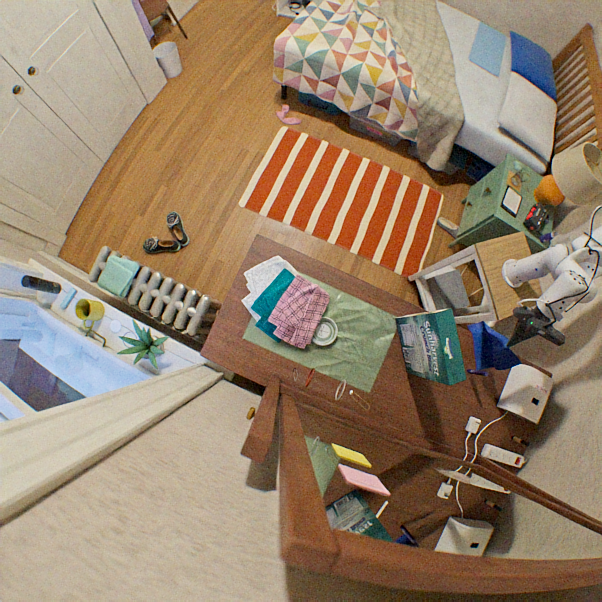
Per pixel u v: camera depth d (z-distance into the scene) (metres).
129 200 1.905
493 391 1.040
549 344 1.210
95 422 0.345
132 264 1.238
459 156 1.918
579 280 0.611
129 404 0.457
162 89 2.034
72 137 1.502
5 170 1.140
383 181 2.014
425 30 1.536
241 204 1.938
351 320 1.042
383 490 0.367
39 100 1.125
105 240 1.861
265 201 1.946
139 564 0.184
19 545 0.127
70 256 1.832
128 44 1.453
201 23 2.155
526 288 1.147
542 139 1.372
